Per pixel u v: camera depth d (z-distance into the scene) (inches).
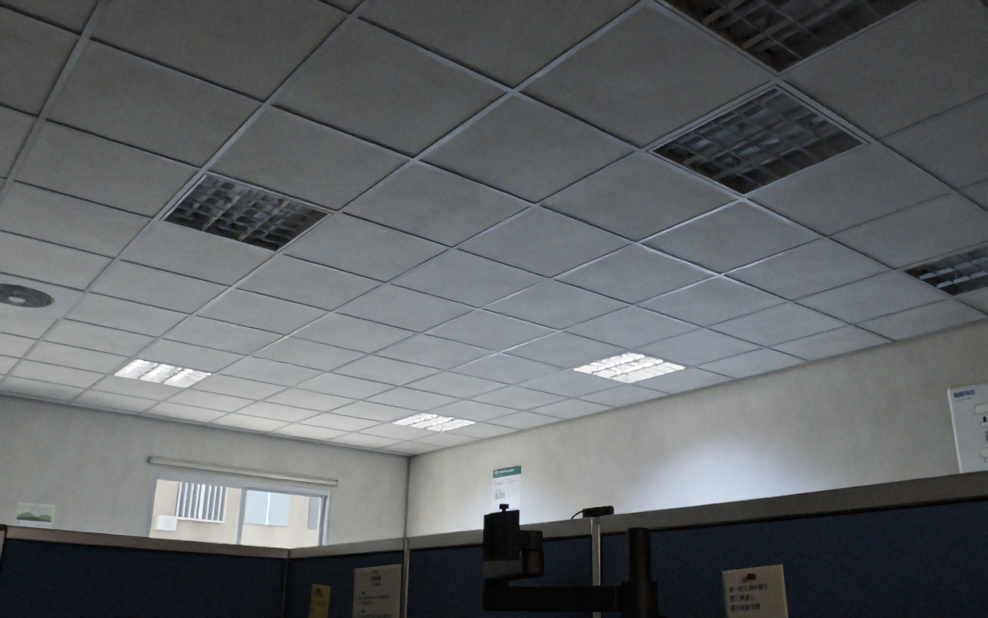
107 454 298.74
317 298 189.58
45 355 237.12
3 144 128.34
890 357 210.80
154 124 122.68
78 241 162.41
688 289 180.14
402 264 170.42
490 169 133.72
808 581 45.50
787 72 107.87
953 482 40.57
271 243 166.06
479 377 248.91
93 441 296.94
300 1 97.41
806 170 131.34
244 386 264.63
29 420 285.98
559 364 234.78
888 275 170.65
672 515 53.67
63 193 143.55
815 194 138.95
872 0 99.85
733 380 246.69
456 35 102.82
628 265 168.68
